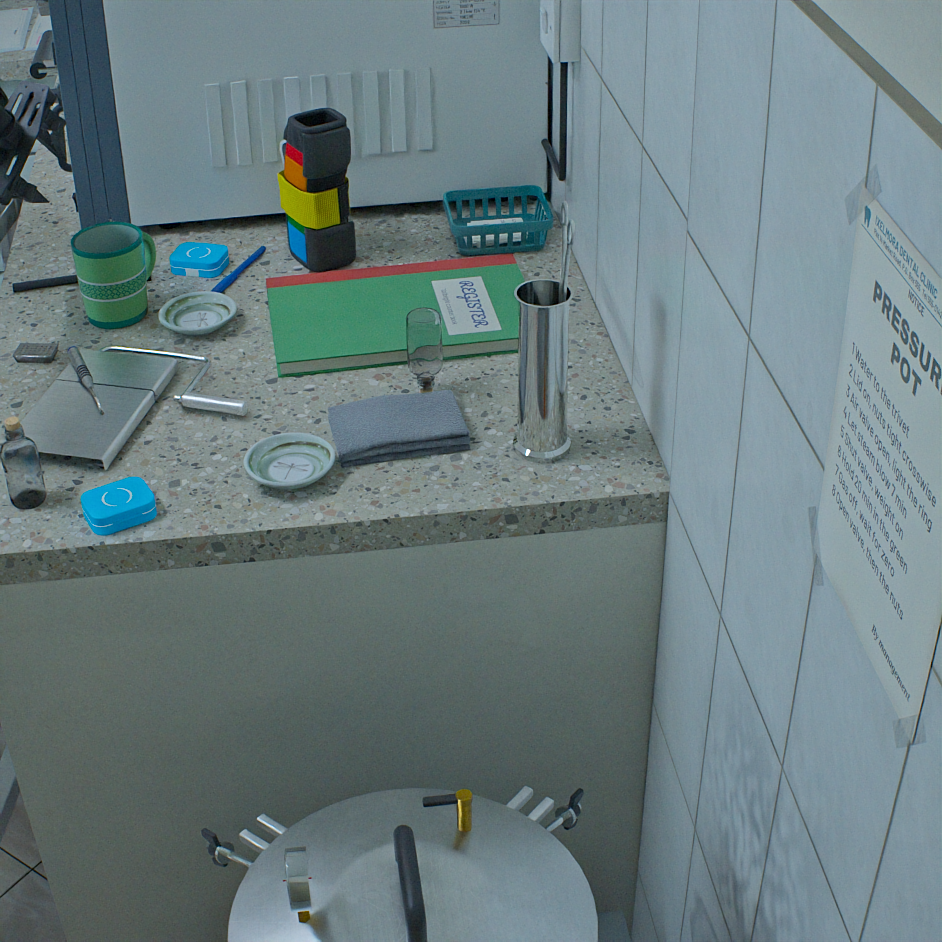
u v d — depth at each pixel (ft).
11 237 7.472
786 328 3.779
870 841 3.456
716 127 4.202
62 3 6.187
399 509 5.146
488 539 5.218
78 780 5.610
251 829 5.876
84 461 5.413
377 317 6.073
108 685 5.362
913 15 2.895
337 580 5.228
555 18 5.948
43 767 5.550
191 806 5.762
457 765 5.819
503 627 5.450
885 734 3.317
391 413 5.486
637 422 5.552
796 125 3.537
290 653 5.386
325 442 5.345
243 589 5.196
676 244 4.861
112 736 5.503
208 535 5.049
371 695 5.552
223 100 6.542
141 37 6.325
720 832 4.873
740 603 4.431
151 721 5.485
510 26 6.527
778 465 3.952
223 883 6.039
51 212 7.137
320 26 6.413
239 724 5.549
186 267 6.530
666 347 5.133
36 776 5.572
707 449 4.652
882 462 3.196
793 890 4.100
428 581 5.284
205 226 6.953
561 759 5.878
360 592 5.271
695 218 4.527
